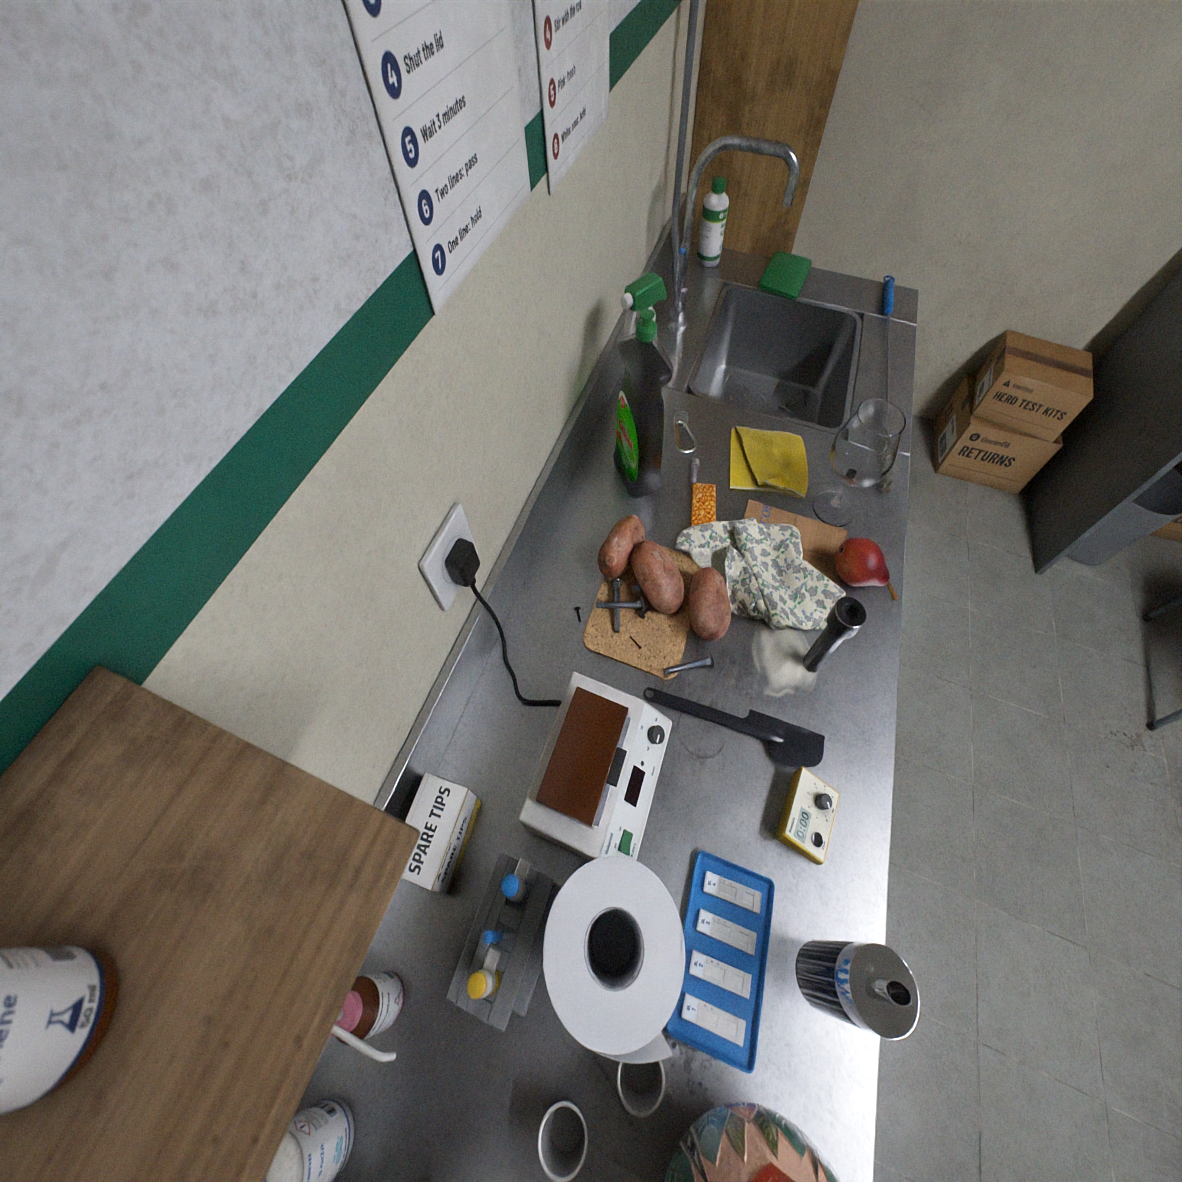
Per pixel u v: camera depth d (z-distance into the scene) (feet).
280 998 0.614
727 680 2.316
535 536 2.559
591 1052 1.698
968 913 4.444
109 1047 0.594
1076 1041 4.025
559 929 1.282
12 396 0.658
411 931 1.866
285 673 1.240
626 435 2.606
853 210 5.880
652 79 2.624
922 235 5.807
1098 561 6.059
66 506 0.742
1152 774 4.981
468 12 1.239
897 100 5.080
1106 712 5.278
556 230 2.021
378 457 1.361
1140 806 4.843
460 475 1.797
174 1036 0.598
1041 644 5.650
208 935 0.646
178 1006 0.611
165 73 0.723
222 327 0.888
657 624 2.438
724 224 3.691
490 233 1.568
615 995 1.217
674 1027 1.717
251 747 0.759
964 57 4.706
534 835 2.016
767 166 3.677
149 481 0.839
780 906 1.892
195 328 0.846
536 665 2.360
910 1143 3.758
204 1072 0.582
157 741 0.764
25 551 0.711
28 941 0.644
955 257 5.840
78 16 0.627
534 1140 1.598
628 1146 1.589
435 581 1.752
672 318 3.517
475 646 2.189
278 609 1.168
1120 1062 3.963
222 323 0.886
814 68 3.211
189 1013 0.608
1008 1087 3.900
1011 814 4.821
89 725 0.777
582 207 2.202
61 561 0.753
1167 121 4.531
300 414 1.089
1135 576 6.055
